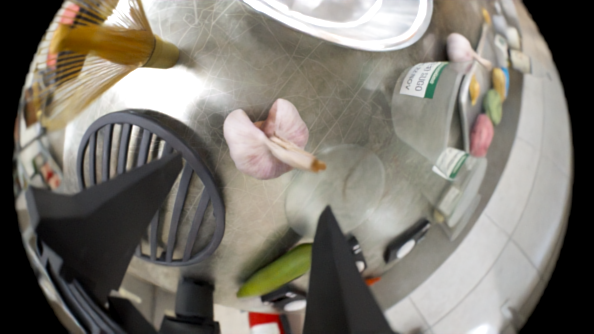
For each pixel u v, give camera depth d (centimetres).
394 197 22.1
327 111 14.1
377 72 13.6
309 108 13.6
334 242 6.0
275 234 18.8
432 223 33.4
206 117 11.8
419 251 34.1
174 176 7.4
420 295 27.7
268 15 6.3
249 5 5.8
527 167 15.0
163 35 7.9
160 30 7.6
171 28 7.9
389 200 22.0
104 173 8.9
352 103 14.4
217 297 23.2
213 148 13.0
